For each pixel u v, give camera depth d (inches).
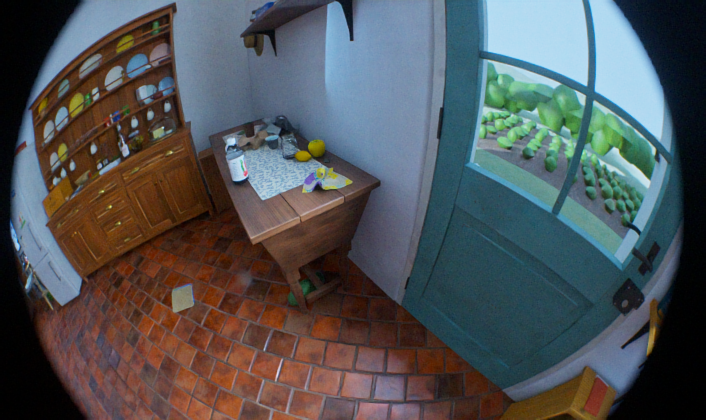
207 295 50.26
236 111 82.26
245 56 71.41
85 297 35.07
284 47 46.03
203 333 40.94
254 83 75.04
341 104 38.31
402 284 45.09
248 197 30.50
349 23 26.80
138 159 48.86
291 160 39.34
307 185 32.26
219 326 43.37
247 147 44.69
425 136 27.20
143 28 34.37
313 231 32.42
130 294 44.65
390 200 38.12
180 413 21.55
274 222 26.03
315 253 36.81
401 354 39.23
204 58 61.11
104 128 42.38
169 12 34.67
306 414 28.65
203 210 73.87
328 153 41.10
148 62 41.28
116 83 38.60
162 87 55.13
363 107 34.12
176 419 19.64
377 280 53.34
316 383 34.57
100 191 40.30
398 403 30.32
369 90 31.36
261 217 26.83
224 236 69.37
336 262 60.88
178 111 65.23
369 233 47.97
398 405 29.81
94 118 37.24
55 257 22.72
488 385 29.11
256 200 29.82
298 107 52.29
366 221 47.11
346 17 25.91
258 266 59.56
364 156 39.22
